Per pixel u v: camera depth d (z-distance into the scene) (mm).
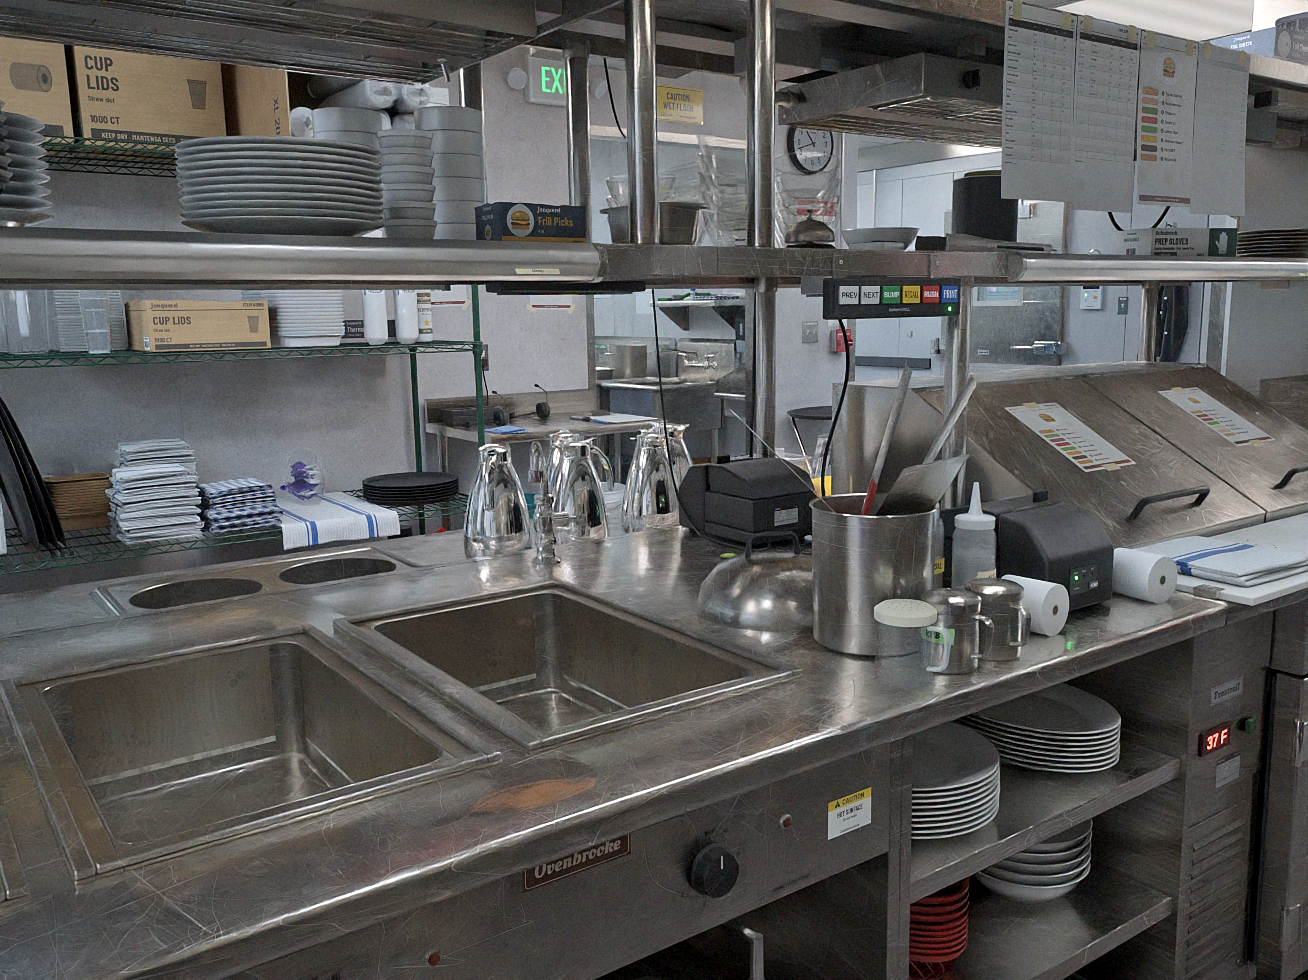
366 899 877
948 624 1337
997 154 7734
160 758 1439
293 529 3645
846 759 1244
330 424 4366
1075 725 1673
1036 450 2108
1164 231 2446
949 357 1890
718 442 6942
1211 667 1767
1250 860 1937
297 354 4257
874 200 8646
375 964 927
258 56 1572
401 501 3979
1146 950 1796
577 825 990
